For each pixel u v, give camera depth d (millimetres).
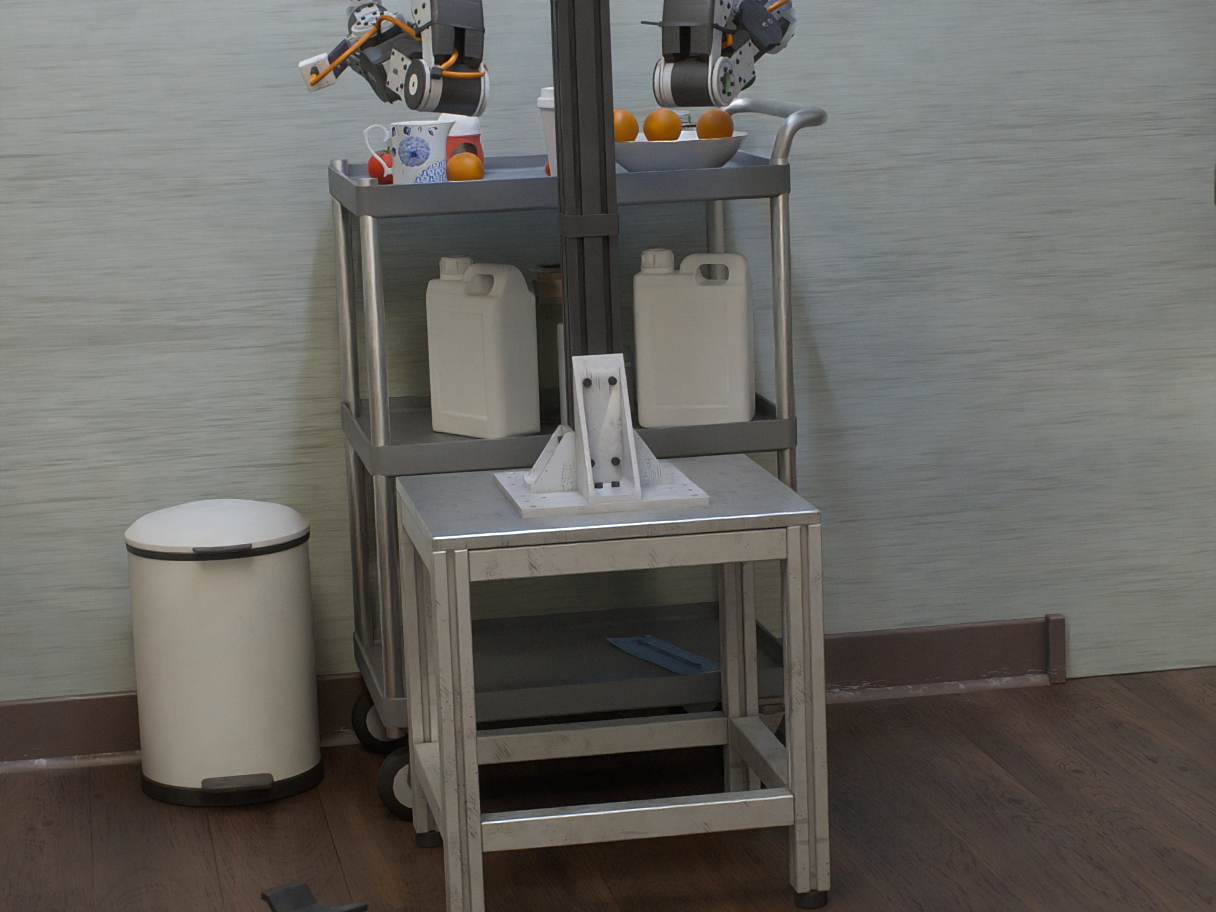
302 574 3943
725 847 3653
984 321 4296
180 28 4015
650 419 3888
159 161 4039
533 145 4131
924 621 4355
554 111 3741
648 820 3357
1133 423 4365
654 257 3863
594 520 3322
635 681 3808
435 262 4132
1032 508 4357
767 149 4194
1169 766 3933
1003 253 4284
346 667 4204
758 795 3389
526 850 3672
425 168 3817
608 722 3734
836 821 3744
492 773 4022
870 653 4336
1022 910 3376
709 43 3349
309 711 3973
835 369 4266
